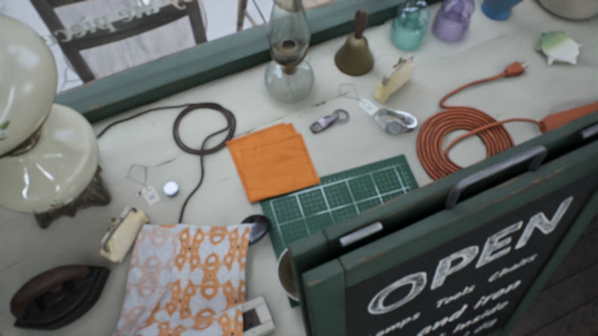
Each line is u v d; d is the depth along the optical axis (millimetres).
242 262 827
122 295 830
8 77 578
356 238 537
